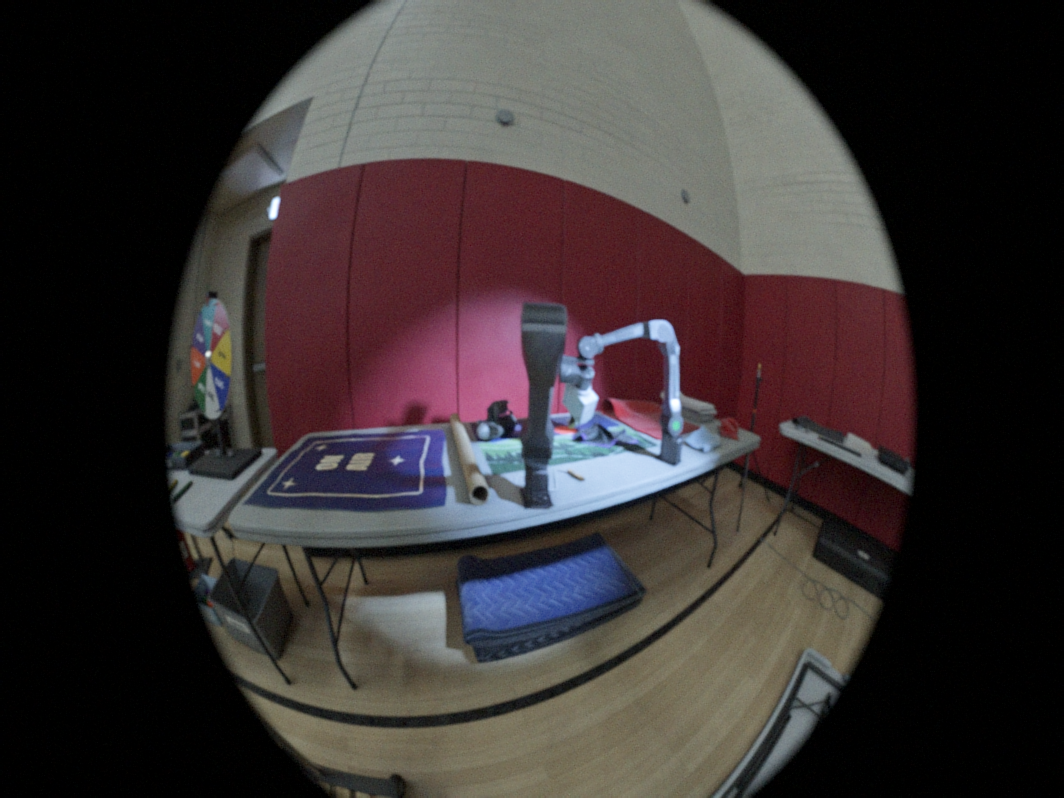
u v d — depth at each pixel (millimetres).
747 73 1101
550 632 1006
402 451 916
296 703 383
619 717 674
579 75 1219
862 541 782
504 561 1360
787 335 1828
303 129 640
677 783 356
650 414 1554
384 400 1214
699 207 1864
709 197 1902
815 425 1482
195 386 381
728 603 1078
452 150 1110
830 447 1026
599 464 919
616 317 1645
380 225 1025
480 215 1215
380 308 1121
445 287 1231
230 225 921
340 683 597
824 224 1129
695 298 1919
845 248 967
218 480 422
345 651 748
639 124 1481
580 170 1411
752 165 1729
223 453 521
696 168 1781
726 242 2093
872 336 850
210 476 404
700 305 1958
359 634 861
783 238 1670
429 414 1322
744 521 1744
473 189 1166
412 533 551
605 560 1364
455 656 912
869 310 836
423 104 952
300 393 1005
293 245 825
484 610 1024
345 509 549
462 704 712
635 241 1596
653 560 1513
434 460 878
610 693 779
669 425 891
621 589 1162
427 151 1058
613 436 1159
